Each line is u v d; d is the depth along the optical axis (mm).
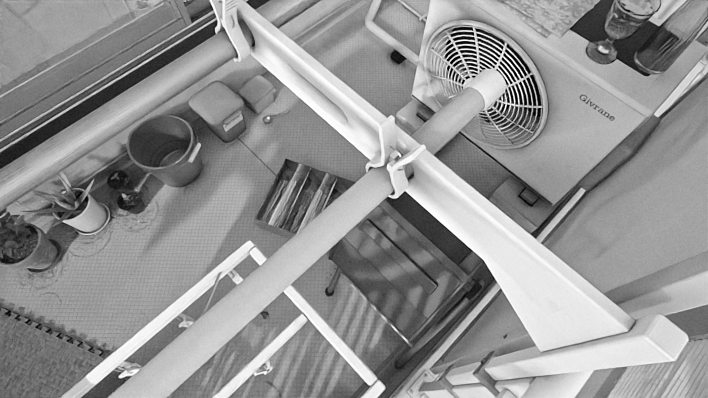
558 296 348
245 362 1537
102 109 416
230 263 592
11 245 1465
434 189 386
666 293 320
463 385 808
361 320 1607
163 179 1742
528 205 1487
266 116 1981
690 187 500
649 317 299
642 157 1040
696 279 290
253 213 1788
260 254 598
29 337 1547
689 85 1740
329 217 371
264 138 1948
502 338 684
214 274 585
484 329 1022
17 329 1559
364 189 383
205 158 1898
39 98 1470
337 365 1538
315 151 1923
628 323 310
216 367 1529
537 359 453
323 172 1771
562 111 1158
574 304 337
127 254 1703
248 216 1782
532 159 1372
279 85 2081
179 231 1749
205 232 1748
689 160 608
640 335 292
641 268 424
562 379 469
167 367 317
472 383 755
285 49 427
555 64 1078
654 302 337
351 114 412
